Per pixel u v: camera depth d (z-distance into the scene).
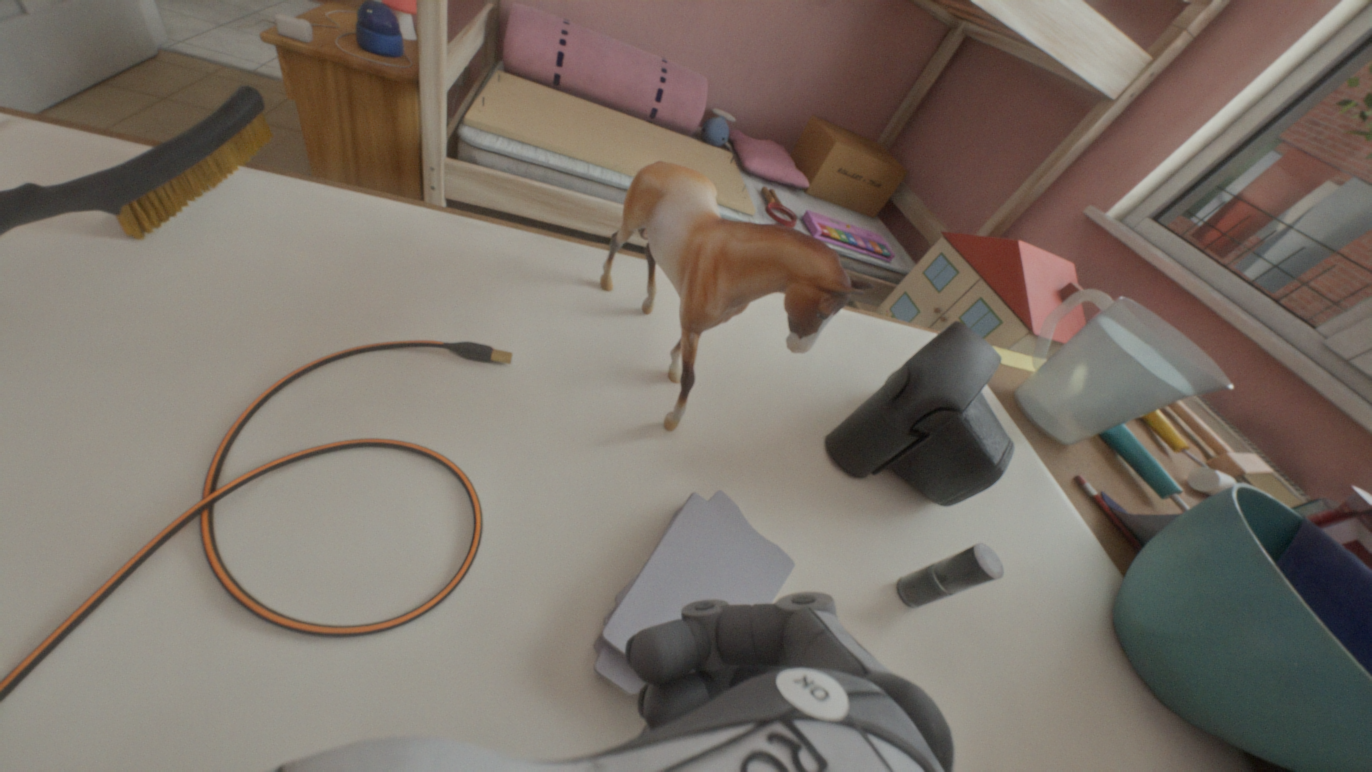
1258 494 0.296
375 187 1.356
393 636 0.173
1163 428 0.598
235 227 0.276
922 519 0.325
